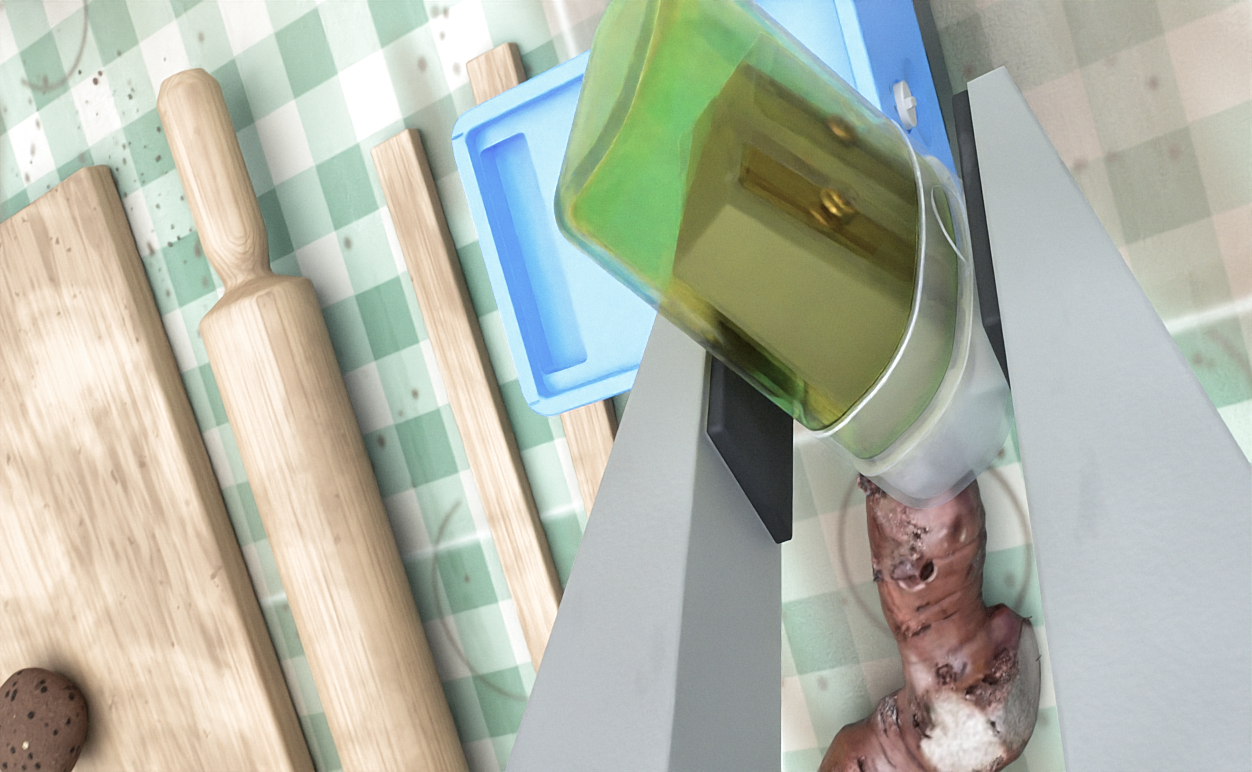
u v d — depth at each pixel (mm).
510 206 369
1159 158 366
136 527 568
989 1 378
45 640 612
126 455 561
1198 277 367
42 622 611
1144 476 88
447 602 516
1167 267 370
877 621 433
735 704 110
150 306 551
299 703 566
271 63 503
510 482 481
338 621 484
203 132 483
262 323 477
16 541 607
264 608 564
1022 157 118
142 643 581
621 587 112
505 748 518
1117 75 366
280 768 556
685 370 127
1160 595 82
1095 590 85
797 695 452
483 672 515
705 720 104
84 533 584
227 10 508
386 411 511
